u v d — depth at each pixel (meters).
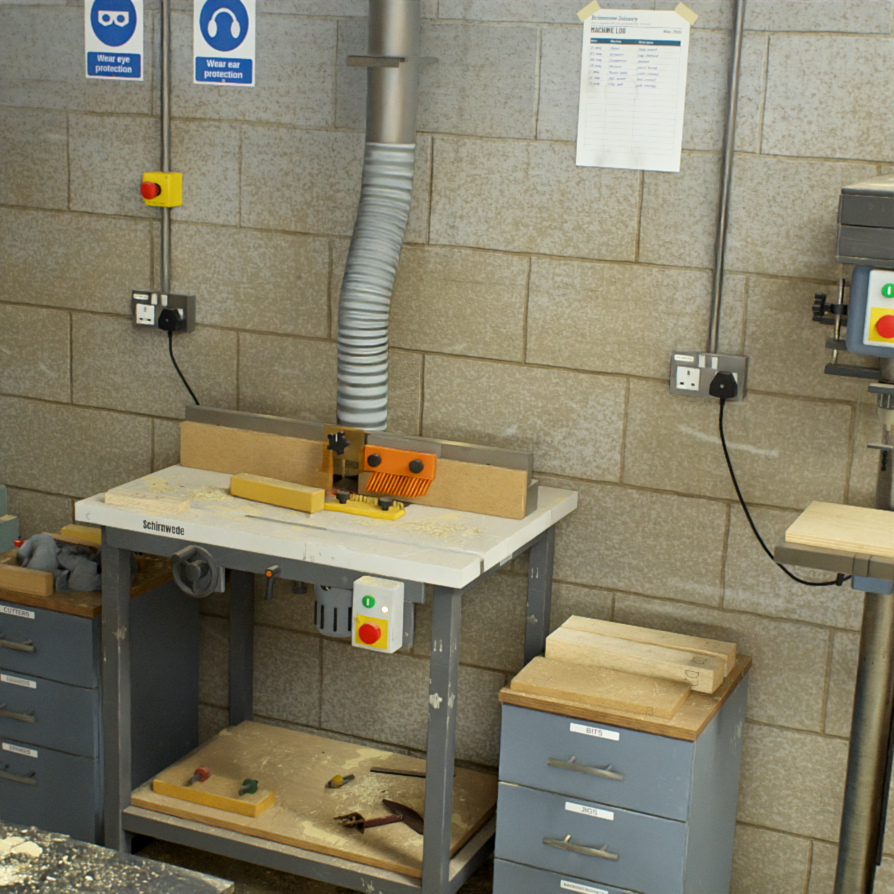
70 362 3.840
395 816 3.244
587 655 3.102
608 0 3.153
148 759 3.597
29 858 1.815
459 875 3.113
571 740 2.946
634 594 3.382
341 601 3.271
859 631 3.206
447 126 3.339
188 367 3.710
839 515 2.808
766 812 3.362
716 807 3.097
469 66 3.294
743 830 3.391
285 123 3.487
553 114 3.244
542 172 3.278
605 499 3.366
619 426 3.321
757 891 3.406
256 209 3.557
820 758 3.292
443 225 3.387
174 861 3.593
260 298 3.598
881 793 3.027
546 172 3.274
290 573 2.961
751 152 3.102
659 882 2.933
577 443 3.366
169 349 3.655
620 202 3.225
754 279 3.149
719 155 3.128
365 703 3.702
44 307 3.838
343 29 3.389
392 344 3.491
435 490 3.185
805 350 3.137
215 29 3.504
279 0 3.434
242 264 3.599
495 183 3.323
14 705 3.463
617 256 3.250
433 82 3.332
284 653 3.763
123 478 3.846
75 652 3.367
